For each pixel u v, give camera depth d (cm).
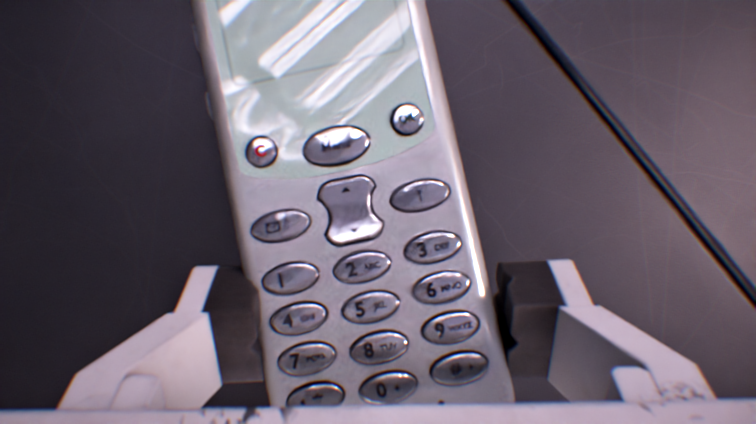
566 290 12.0
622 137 20.6
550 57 20.4
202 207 19.2
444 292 12.2
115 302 18.9
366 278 12.3
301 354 12.2
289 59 12.8
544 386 20.1
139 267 19.0
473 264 12.4
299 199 12.6
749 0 21.0
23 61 18.7
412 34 12.7
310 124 12.6
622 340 10.7
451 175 12.5
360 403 12.2
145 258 19.0
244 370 12.5
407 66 12.7
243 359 12.3
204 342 11.8
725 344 20.8
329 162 12.5
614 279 20.4
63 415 8.5
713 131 20.8
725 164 20.8
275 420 8.4
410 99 12.6
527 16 20.3
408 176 12.5
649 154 20.6
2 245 18.6
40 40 18.8
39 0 18.8
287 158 12.6
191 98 19.2
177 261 19.1
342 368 12.3
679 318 20.6
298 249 12.5
